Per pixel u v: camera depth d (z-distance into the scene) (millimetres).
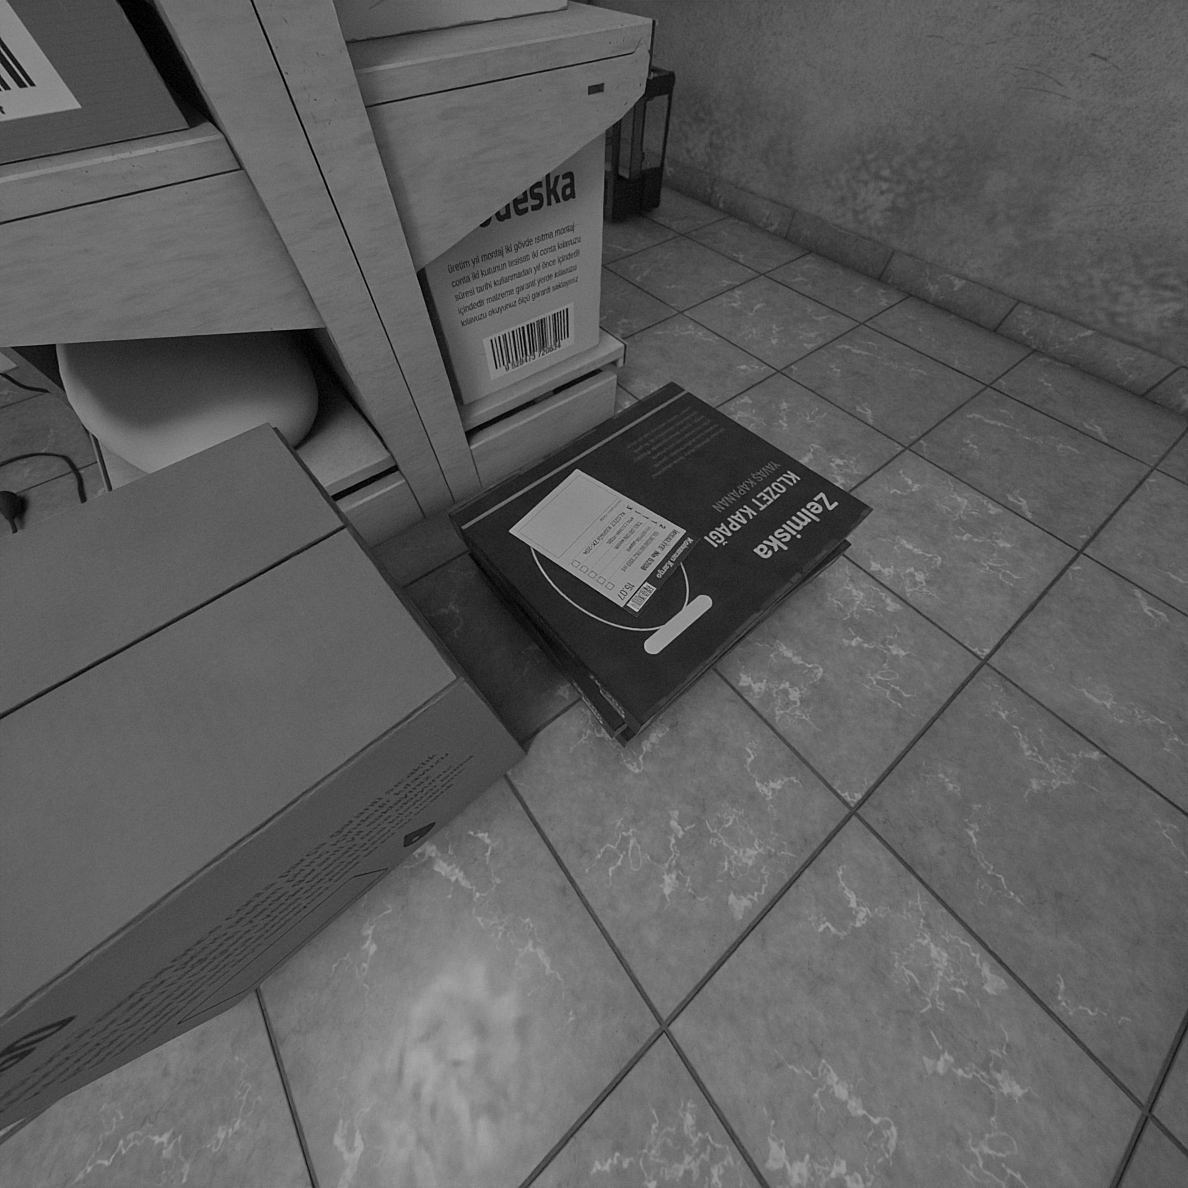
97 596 289
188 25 293
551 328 696
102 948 201
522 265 595
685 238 1305
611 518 555
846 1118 398
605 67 468
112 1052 297
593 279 680
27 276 333
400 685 256
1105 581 687
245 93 326
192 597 288
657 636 474
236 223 381
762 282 1169
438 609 669
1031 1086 408
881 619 656
